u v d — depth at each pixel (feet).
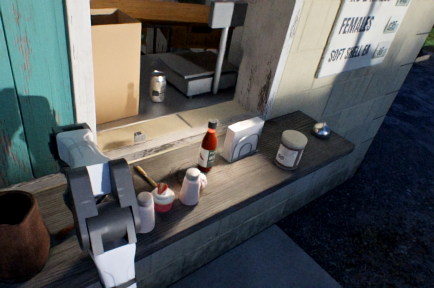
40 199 2.924
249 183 3.563
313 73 4.907
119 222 1.662
